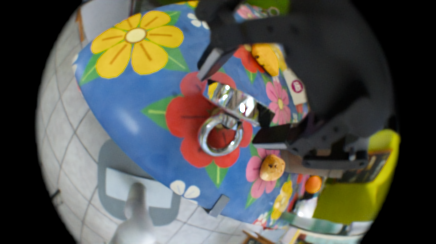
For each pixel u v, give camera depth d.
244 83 0.172
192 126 0.121
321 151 0.148
